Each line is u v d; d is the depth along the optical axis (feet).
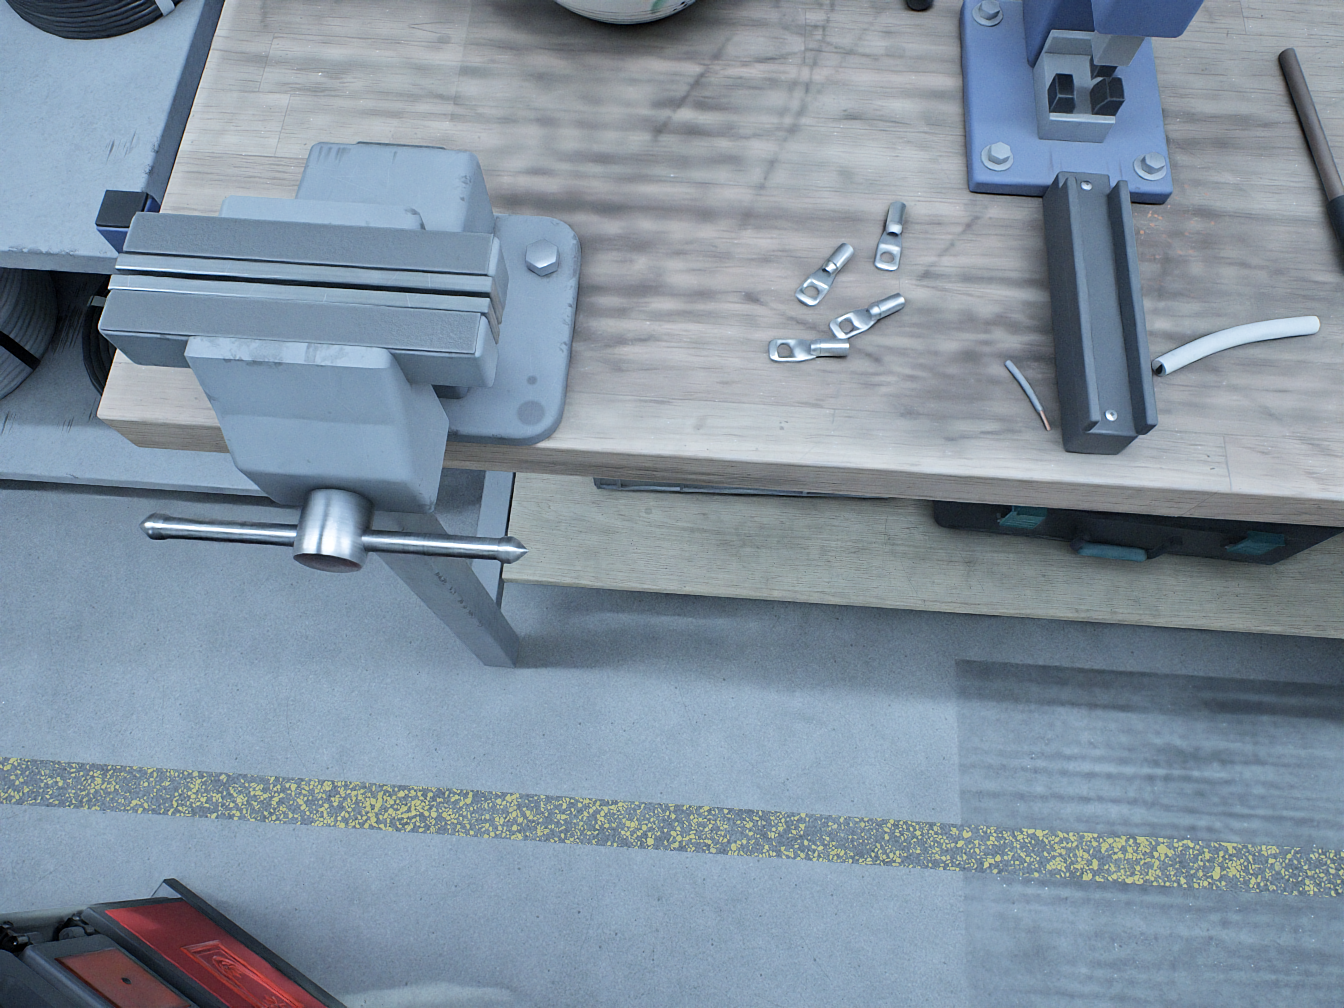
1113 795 4.172
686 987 3.885
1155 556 3.748
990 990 3.895
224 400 1.155
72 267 2.613
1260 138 1.743
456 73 1.773
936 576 3.831
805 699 4.302
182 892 3.902
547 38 1.806
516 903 3.988
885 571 3.836
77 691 4.274
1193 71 1.798
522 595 4.456
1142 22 1.422
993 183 1.661
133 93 2.741
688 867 4.046
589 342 1.574
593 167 1.701
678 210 1.669
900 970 3.917
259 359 1.095
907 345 1.581
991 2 1.769
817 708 4.289
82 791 4.122
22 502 4.588
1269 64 1.806
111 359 4.176
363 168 1.405
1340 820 4.147
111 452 4.331
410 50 1.791
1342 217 1.640
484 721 4.250
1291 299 1.622
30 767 4.154
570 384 1.547
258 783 4.143
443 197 1.384
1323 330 1.601
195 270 1.136
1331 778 4.209
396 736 4.222
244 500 4.606
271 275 1.135
